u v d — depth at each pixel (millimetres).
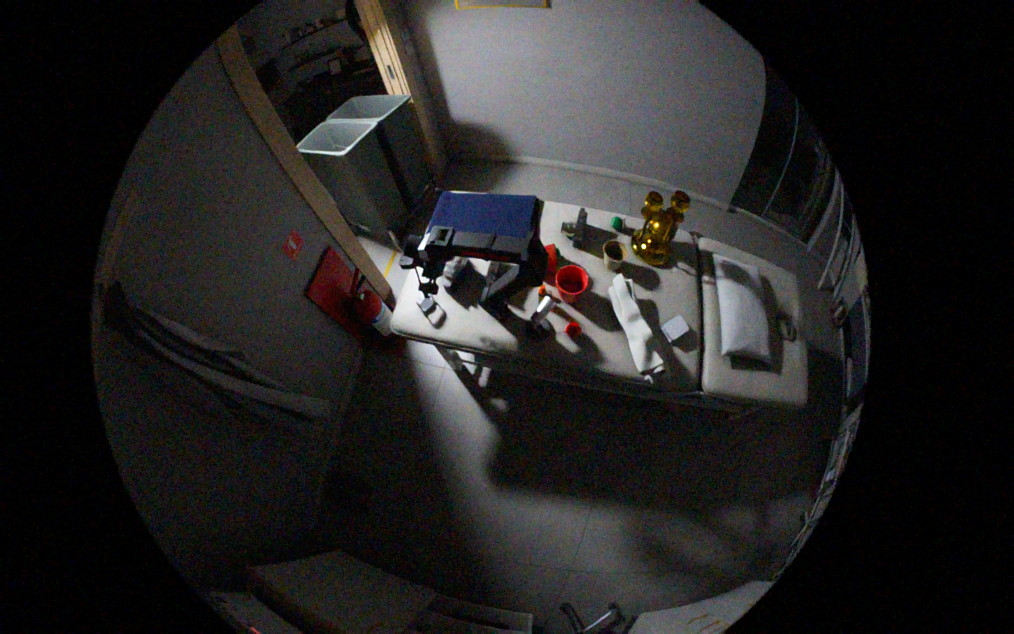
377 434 1705
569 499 1447
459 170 2375
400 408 1746
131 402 431
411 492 1563
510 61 1500
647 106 1488
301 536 1365
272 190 983
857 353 713
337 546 1462
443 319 1205
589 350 1088
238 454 981
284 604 599
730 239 1848
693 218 1952
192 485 685
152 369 498
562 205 1339
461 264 1189
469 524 1464
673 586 1091
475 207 1360
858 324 722
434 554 1413
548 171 2256
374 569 1276
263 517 1085
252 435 1072
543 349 1115
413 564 1397
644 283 1146
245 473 1011
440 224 1343
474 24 1260
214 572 594
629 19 913
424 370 1810
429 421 1699
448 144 2306
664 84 1269
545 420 1621
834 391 1178
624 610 1098
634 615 1061
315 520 1498
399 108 1485
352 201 1802
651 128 1634
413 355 1852
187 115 415
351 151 1360
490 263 1161
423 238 898
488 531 1437
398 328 1228
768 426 1334
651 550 1242
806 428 1208
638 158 1913
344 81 1962
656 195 989
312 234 1282
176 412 668
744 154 1387
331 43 1815
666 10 674
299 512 1371
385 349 1870
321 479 1568
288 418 1107
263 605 539
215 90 476
